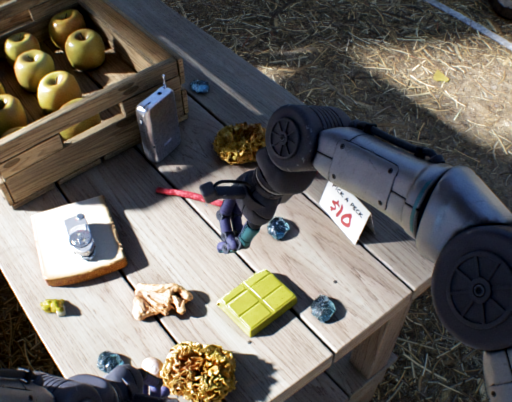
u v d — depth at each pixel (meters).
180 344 0.702
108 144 0.924
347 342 0.723
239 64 1.108
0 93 0.984
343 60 2.275
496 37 2.398
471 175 0.406
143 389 0.577
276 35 2.399
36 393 0.401
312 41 2.366
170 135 0.926
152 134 0.885
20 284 0.787
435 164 0.421
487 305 0.354
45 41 1.170
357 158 0.461
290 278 0.789
